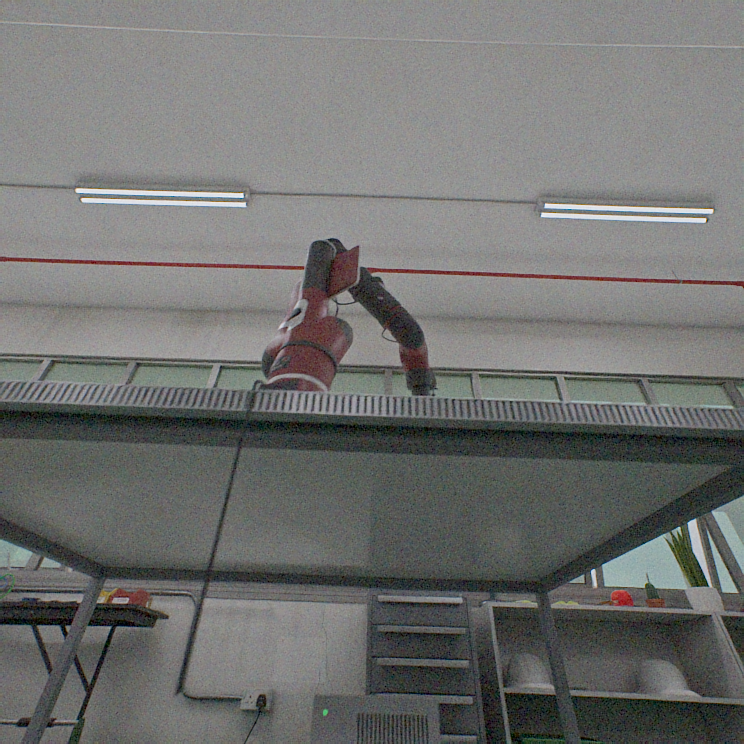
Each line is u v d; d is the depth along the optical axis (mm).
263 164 2756
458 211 2995
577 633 2255
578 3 1871
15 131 2633
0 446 827
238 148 2676
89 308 3827
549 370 3481
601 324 3841
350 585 1666
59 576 2443
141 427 693
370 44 2226
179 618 2293
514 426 691
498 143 2612
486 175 2778
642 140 2577
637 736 2001
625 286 3498
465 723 1679
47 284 3640
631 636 2254
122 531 1279
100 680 2119
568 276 3253
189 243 3267
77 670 2029
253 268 3260
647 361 3566
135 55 2295
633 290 3530
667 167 2705
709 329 3832
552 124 2516
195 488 979
